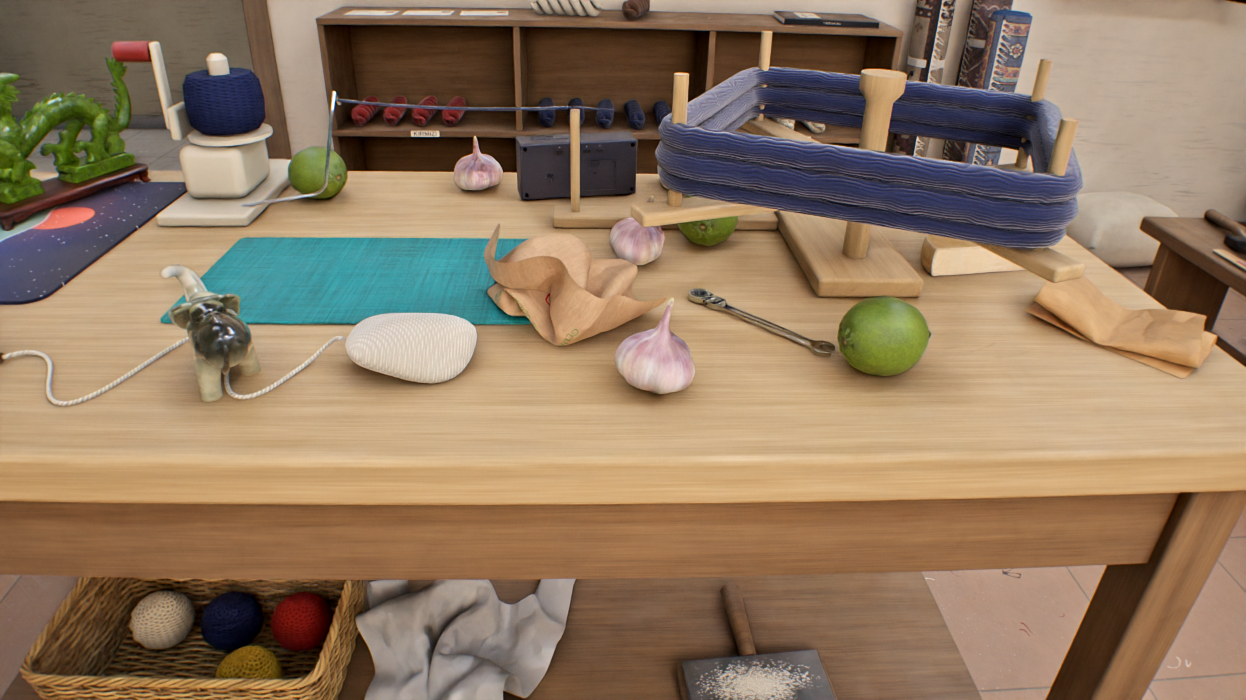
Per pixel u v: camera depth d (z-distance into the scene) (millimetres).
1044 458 534
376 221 881
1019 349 661
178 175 1011
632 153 952
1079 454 536
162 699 888
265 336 647
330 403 565
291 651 1054
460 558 609
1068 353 657
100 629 1079
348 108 2640
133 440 518
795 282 767
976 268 793
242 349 547
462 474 517
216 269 752
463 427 544
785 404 579
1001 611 1414
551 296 664
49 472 504
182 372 595
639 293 736
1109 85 2850
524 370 612
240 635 1023
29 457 500
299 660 1045
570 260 670
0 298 686
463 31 2663
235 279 734
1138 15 2733
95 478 508
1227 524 615
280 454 511
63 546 589
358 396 574
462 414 558
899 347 581
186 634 1044
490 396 579
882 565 632
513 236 851
